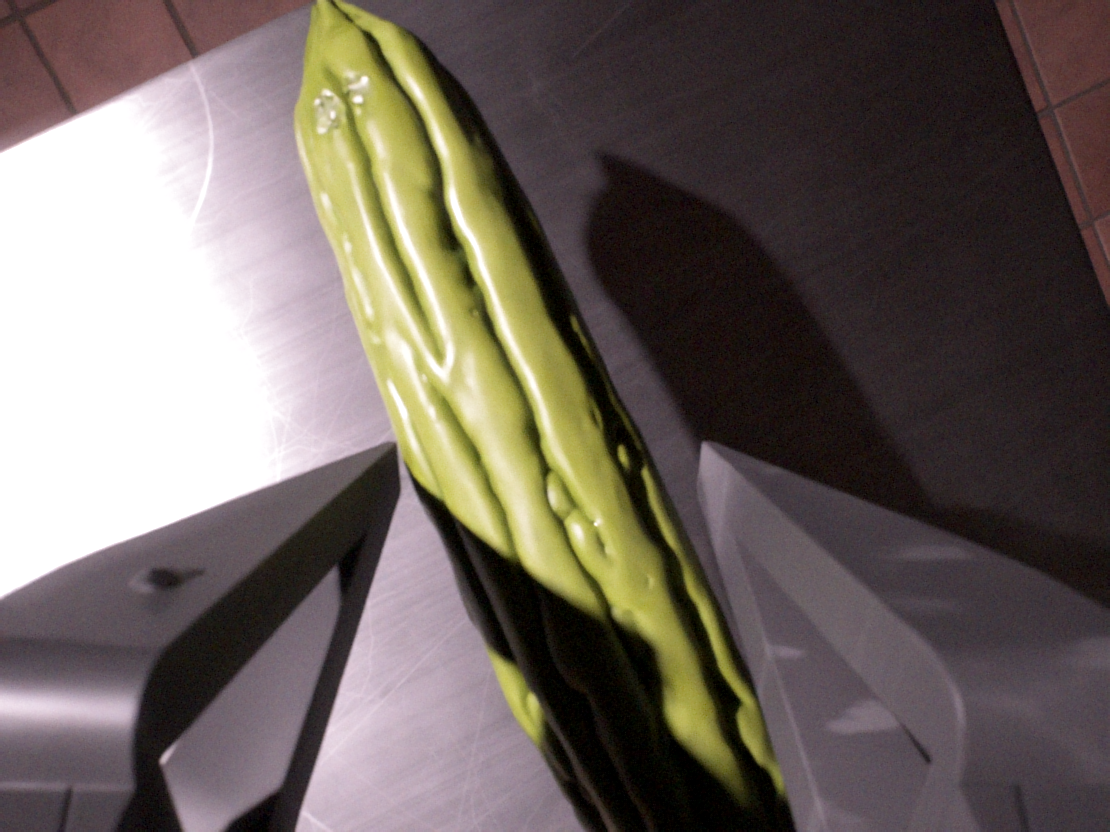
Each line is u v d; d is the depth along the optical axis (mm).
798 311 224
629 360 222
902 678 79
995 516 237
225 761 103
